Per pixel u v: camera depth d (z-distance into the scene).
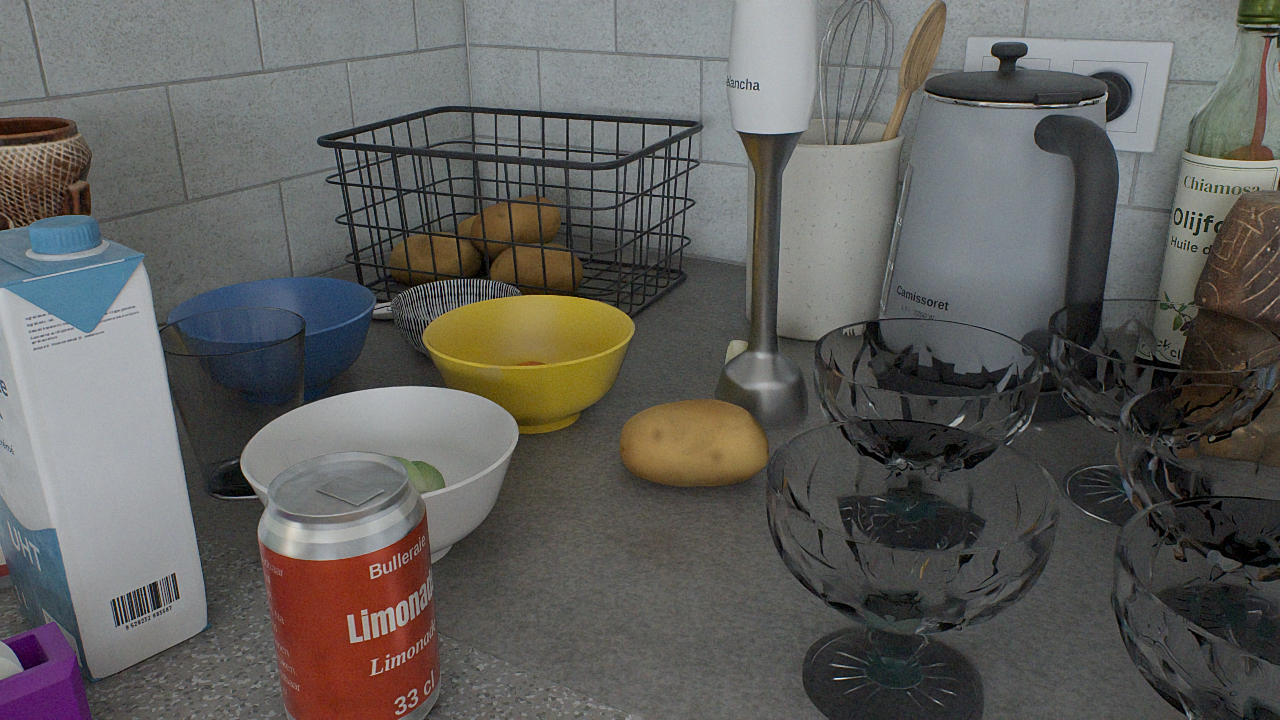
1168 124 0.853
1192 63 0.831
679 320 0.949
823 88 0.995
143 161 0.904
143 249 0.919
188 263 0.958
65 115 0.843
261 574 0.582
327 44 1.041
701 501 0.649
